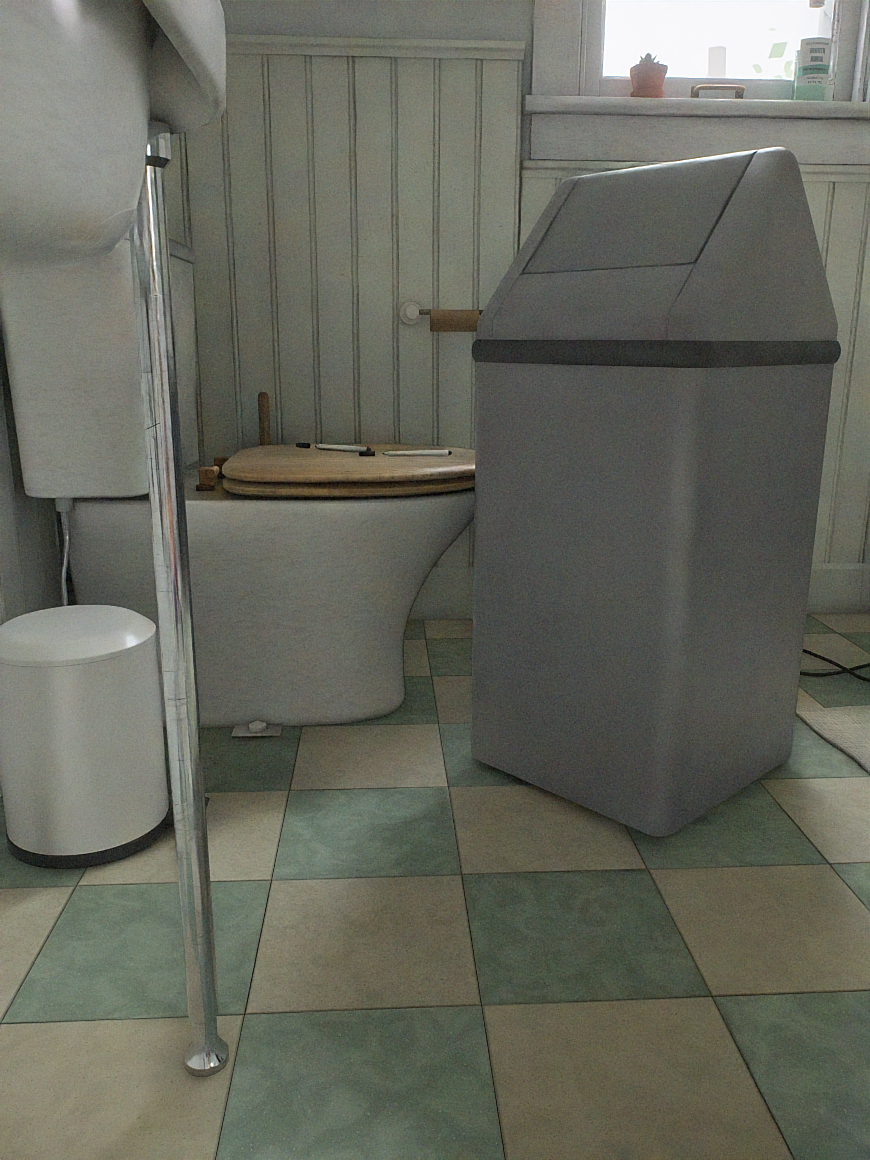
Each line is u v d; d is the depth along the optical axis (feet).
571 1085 2.651
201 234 6.290
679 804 3.897
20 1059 2.739
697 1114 2.554
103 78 1.346
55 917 3.409
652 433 3.546
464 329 6.262
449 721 5.172
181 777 2.458
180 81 1.863
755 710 4.241
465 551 6.961
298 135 6.170
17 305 4.133
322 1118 2.535
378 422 6.680
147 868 3.726
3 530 4.422
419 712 5.295
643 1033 2.851
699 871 3.723
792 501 4.106
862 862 3.794
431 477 4.649
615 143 6.279
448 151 6.250
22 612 4.643
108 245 1.654
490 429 4.140
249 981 3.075
